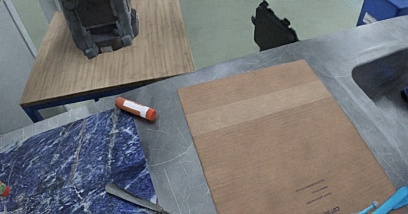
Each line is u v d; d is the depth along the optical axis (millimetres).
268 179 397
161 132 465
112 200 387
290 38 1401
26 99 680
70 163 429
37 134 470
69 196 390
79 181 407
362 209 352
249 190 388
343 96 500
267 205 371
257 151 429
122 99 489
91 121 485
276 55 583
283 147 431
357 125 454
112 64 750
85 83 706
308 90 509
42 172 418
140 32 844
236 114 479
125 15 386
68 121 489
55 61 779
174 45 789
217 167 415
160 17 896
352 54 577
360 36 630
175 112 492
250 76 538
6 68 854
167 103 507
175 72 714
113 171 418
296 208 365
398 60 626
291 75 537
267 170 407
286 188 386
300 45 605
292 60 572
